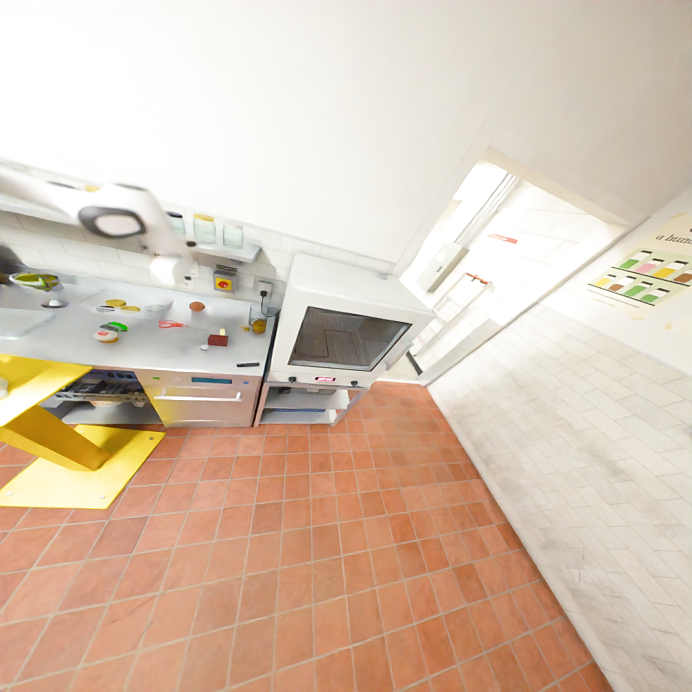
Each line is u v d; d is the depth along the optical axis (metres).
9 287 0.978
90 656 0.744
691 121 0.898
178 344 0.981
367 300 0.810
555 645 1.084
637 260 1.220
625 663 1.000
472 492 1.634
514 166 0.991
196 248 0.855
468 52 0.694
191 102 0.708
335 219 1.033
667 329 1.080
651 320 1.132
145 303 1.150
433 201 1.021
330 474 1.454
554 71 0.747
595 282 1.365
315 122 0.776
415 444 1.848
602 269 1.347
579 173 0.995
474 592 1.164
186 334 1.048
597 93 0.801
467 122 0.822
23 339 0.790
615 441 1.160
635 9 0.667
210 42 0.626
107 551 0.936
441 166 0.919
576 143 0.911
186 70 0.659
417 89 0.742
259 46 0.641
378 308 0.818
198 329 1.102
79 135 0.735
